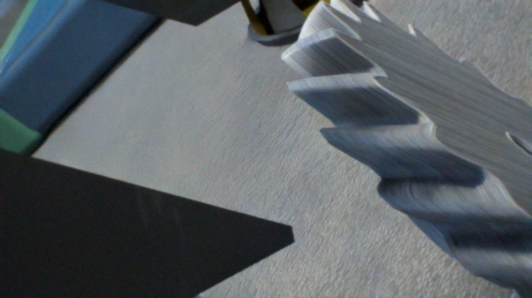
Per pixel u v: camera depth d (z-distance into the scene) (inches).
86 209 3.54
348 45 5.53
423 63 6.25
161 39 20.39
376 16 6.51
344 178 10.98
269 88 14.23
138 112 18.70
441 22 11.28
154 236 3.83
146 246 3.77
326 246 10.45
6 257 3.15
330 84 5.43
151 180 15.95
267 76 14.56
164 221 3.91
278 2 14.50
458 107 5.88
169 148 16.15
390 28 6.48
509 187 5.18
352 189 10.71
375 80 5.27
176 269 3.89
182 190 14.63
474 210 5.02
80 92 22.36
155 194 3.91
